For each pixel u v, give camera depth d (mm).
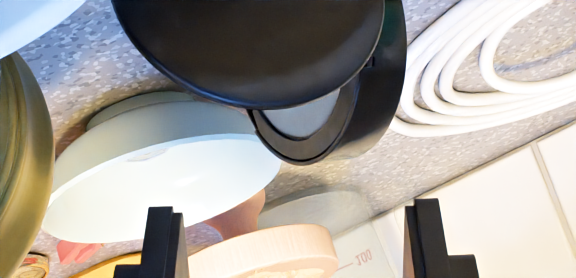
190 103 460
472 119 605
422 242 247
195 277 549
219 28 321
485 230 689
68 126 480
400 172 665
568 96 615
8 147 309
